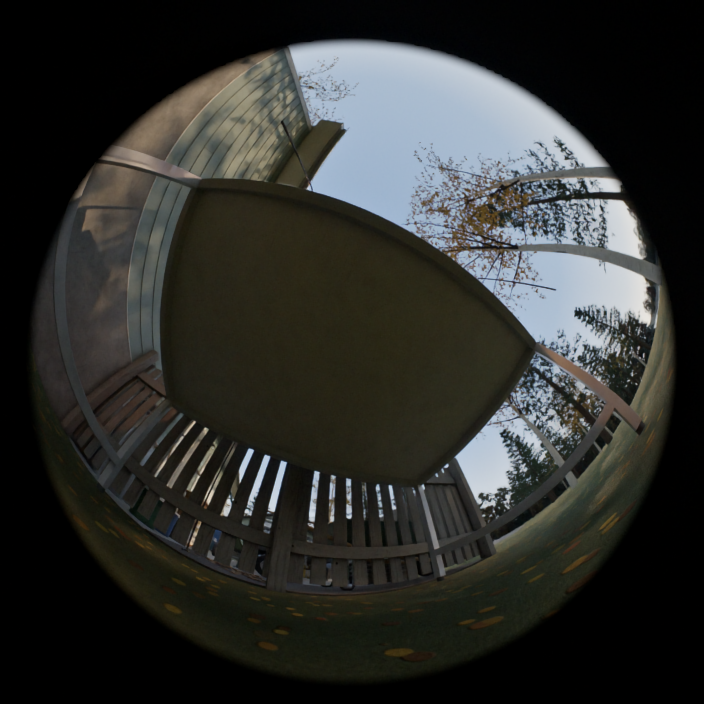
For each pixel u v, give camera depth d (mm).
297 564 569
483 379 810
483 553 727
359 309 664
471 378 804
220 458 935
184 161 382
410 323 688
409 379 794
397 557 750
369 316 676
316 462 1020
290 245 555
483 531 500
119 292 538
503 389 824
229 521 605
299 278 609
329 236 548
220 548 456
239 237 521
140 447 583
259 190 410
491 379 812
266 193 422
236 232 510
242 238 524
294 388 802
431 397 841
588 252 835
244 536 574
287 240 546
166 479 577
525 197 1650
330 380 788
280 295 632
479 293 585
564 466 321
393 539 882
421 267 596
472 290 597
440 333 706
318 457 1016
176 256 487
